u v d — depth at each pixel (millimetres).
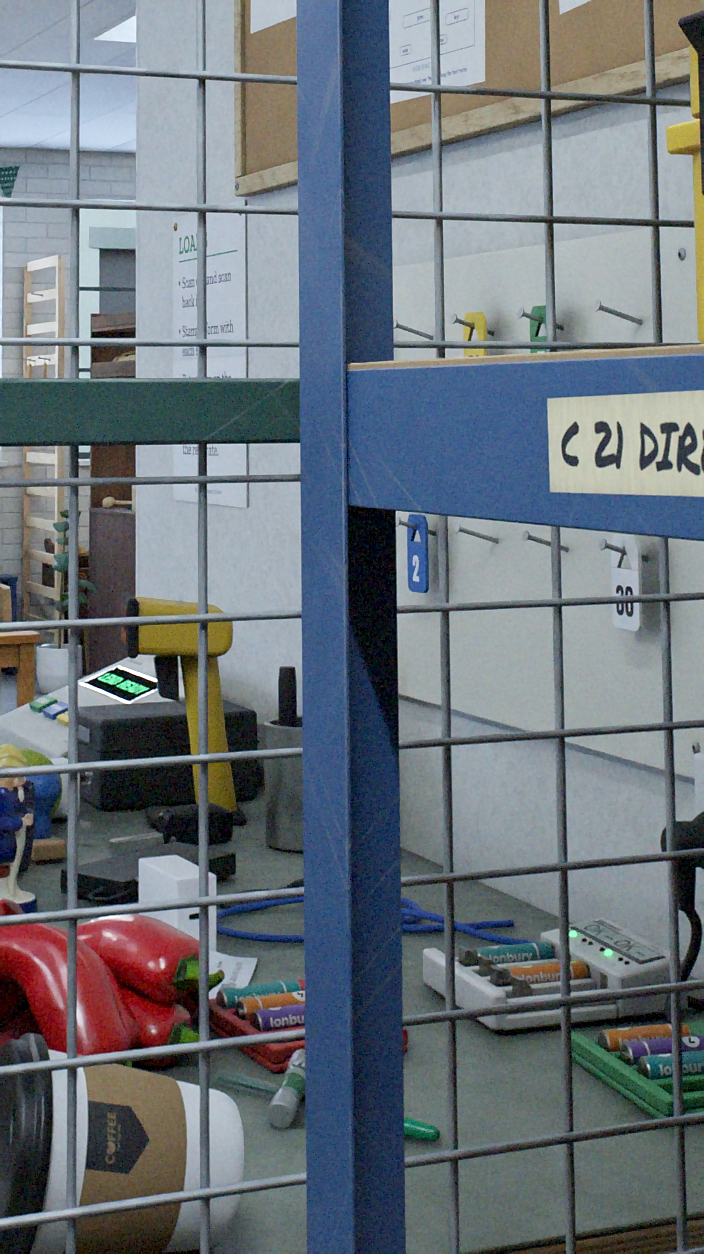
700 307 669
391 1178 676
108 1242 829
